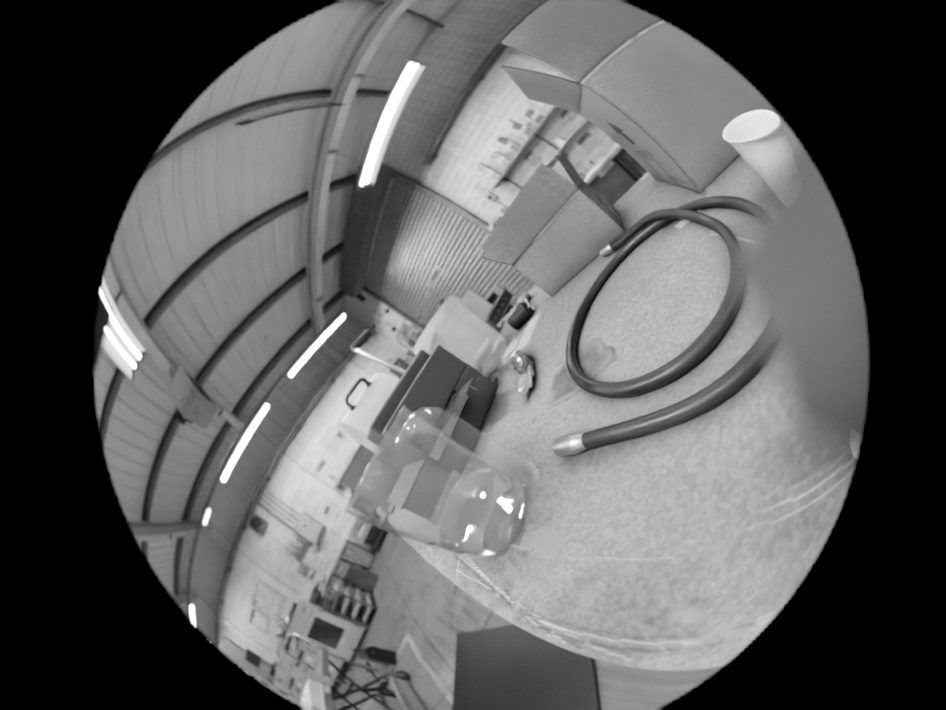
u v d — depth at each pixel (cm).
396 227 349.7
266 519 281.0
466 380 47.2
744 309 9.8
